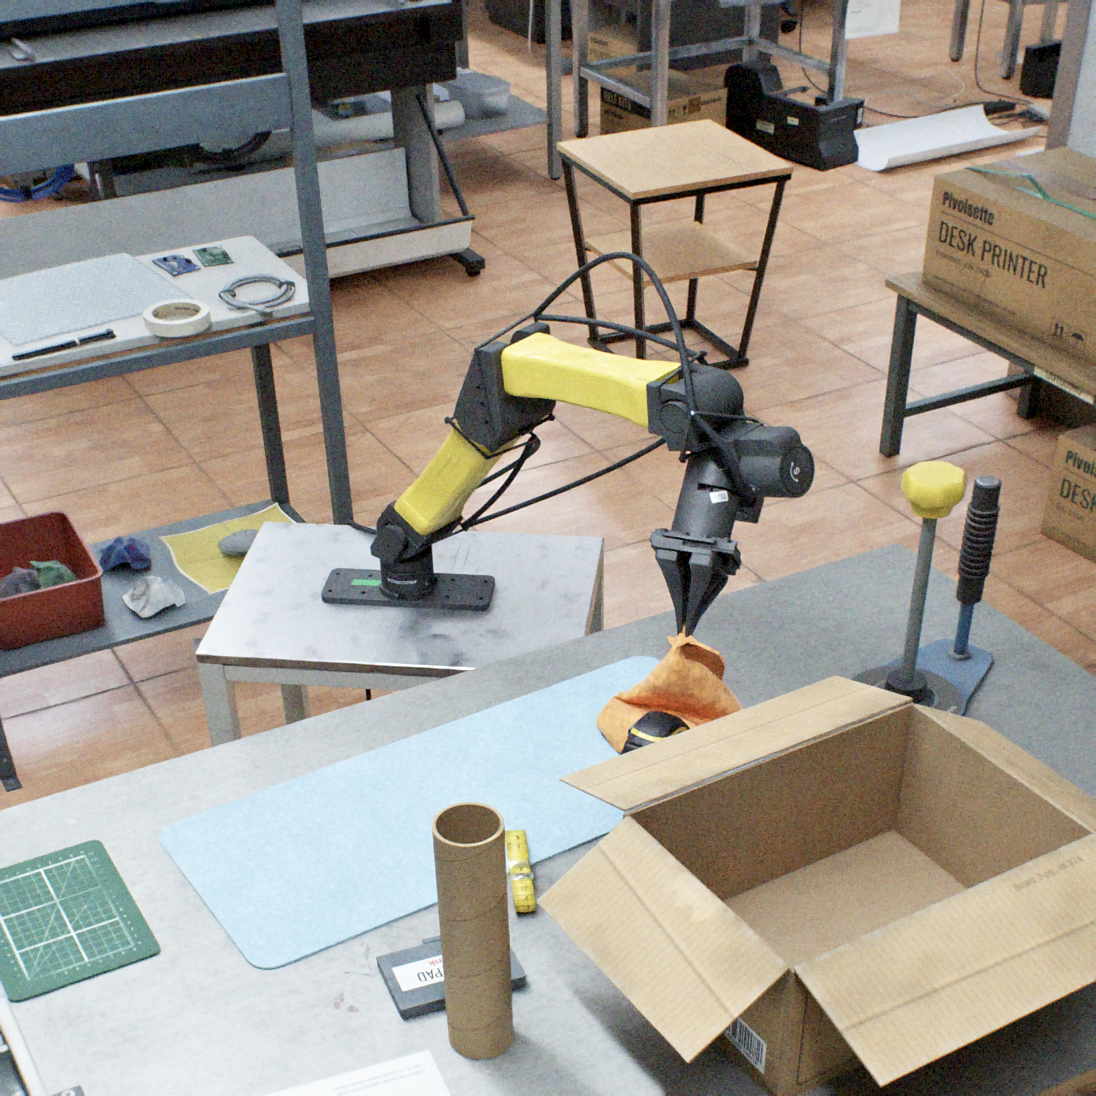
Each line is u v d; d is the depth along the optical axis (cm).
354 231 499.1
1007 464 390.1
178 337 275.2
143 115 250.3
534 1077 140.9
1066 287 331.8
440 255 481.8
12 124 242.7
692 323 453.5
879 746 156.2
